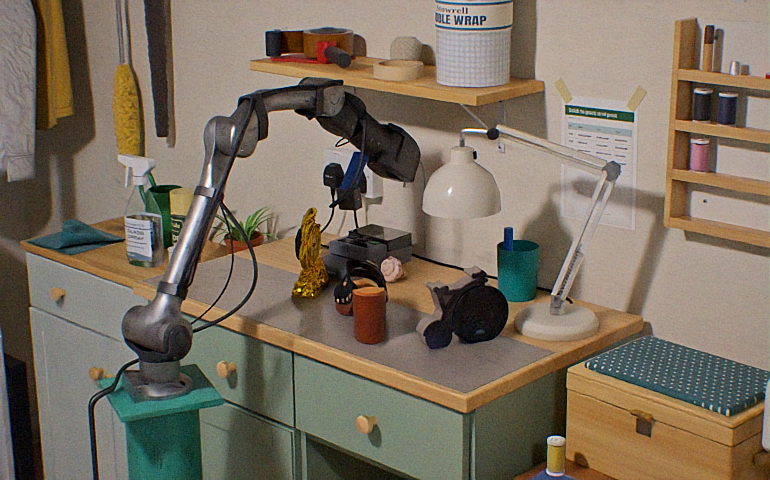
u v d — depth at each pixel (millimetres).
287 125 2982
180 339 2156
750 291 2264
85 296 3102
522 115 2517
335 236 2906
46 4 3236
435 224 2735
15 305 3871
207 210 2194
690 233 2320
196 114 3199
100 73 3435
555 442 2134
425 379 2123
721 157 2239
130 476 2242
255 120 2233
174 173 3312
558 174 2489
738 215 2241
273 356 2379
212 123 2236
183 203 2856
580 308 2372
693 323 2357
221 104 3126
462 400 2059
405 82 2456
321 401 2314
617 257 2438
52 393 3304
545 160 2503
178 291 2179
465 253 2695
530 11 2452
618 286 2451
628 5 2306
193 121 3213
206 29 3103
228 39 3057
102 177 3534
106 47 3391
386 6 2696
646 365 2138
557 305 2327
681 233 2333
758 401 2029
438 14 2396
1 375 3437
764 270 2237
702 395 2021
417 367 2171
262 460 2469
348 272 2338
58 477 3375
